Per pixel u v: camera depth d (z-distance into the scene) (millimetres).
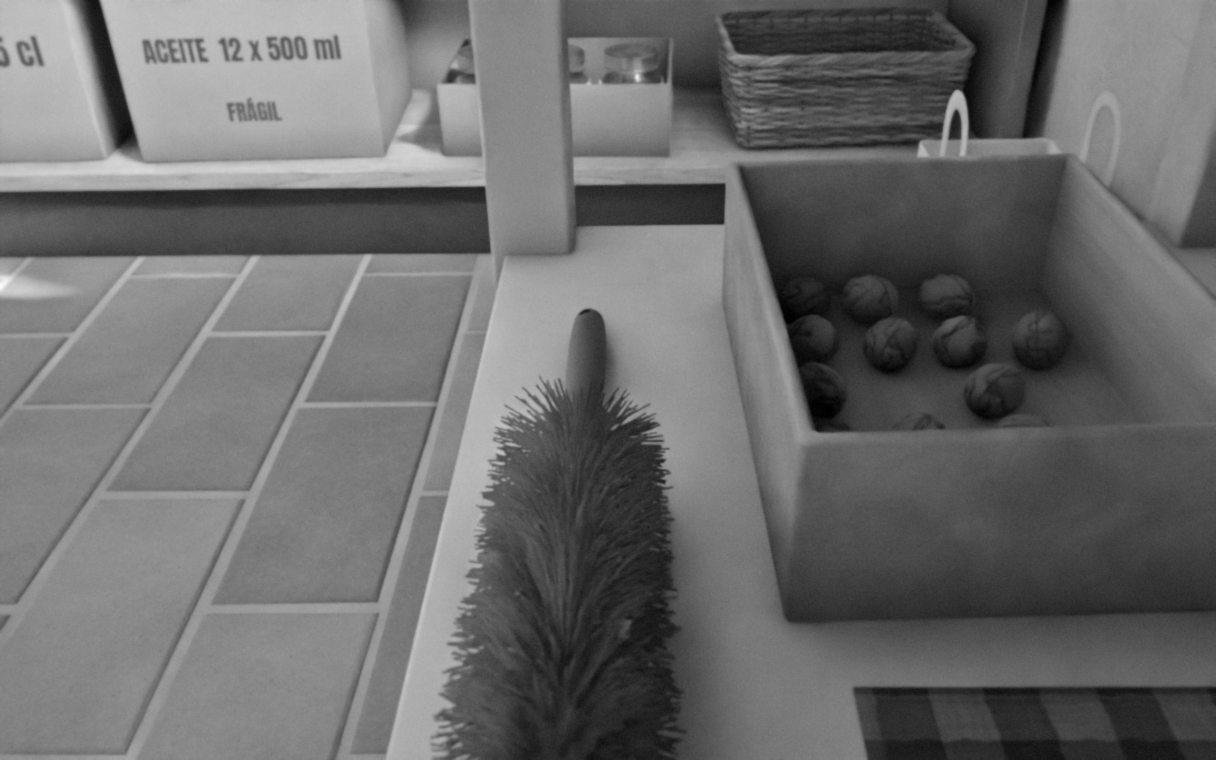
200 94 1315
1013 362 655
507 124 754
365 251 1404
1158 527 463
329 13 1267
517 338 705
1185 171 784
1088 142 1020
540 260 798
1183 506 457
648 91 1303
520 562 410
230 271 1375
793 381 472
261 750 758
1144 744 430
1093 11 1155
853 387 635
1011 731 437
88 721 783
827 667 468
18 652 839
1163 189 817
